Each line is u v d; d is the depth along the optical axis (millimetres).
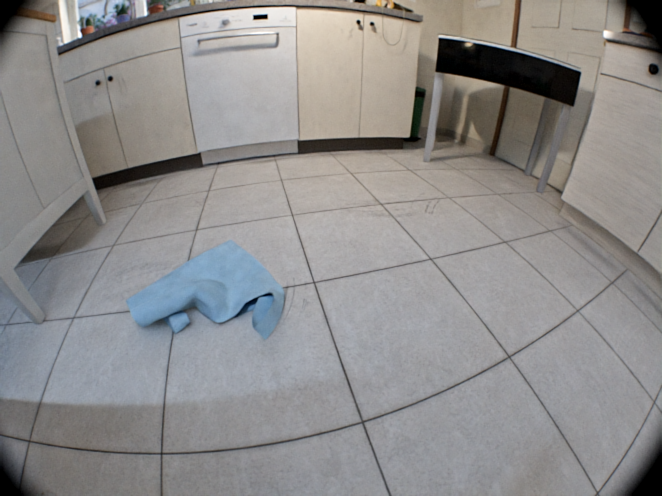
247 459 306
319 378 429
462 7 1468
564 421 298
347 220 869
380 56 1197
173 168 1338
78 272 626
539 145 1333
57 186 570
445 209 954
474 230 833
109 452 265
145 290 575
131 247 741
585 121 948
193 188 1123
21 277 579
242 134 1288
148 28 794
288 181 1152
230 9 877
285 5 917
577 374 368
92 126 966
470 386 397
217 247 730
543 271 649
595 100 598
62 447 238
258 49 1034
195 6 795
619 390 304
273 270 664
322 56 1138
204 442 319
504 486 241
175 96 1055
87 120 936
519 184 1275
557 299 552
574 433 273
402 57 1220
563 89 819
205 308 523
